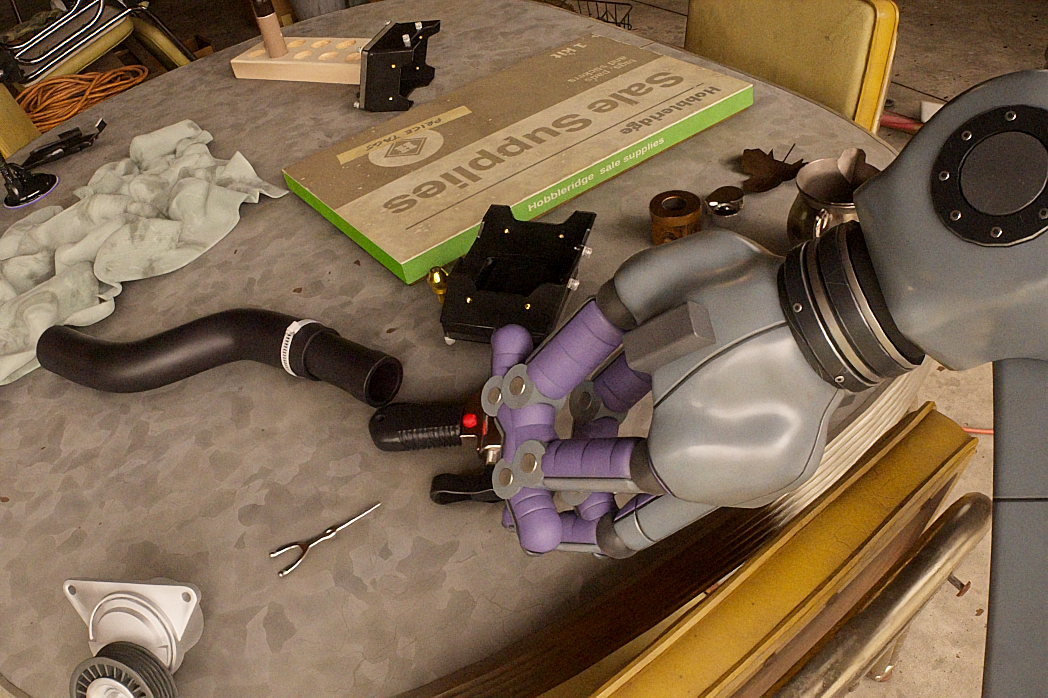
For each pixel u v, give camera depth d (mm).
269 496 590
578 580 497
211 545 564
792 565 368
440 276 690
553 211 804
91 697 437
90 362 685
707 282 313
